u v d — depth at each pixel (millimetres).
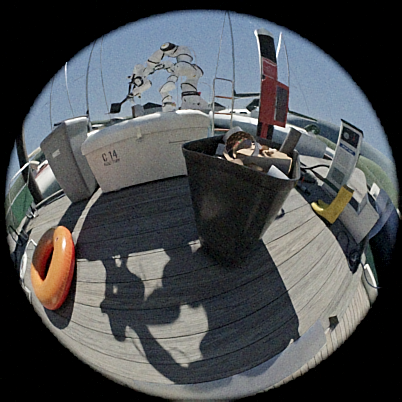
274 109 1049
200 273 510
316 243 559
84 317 211
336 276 339
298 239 607
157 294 423
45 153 360
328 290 302
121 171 892
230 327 312
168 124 760
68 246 409
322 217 699
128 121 677
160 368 127
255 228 265
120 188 996
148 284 454
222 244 404
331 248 499
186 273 509
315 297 311
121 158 818
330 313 182
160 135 814
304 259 499
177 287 456
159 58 399
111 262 510
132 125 677
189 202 881
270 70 757
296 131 277
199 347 244
